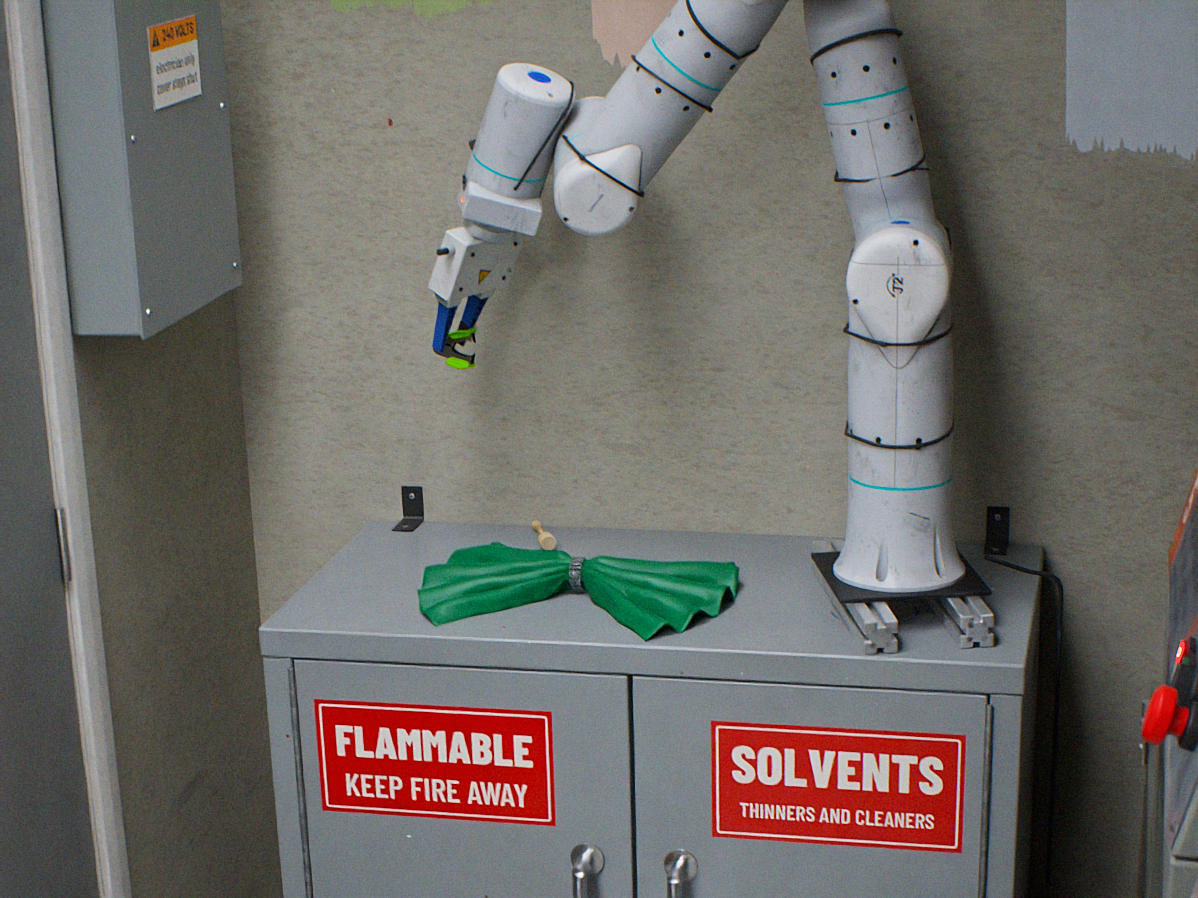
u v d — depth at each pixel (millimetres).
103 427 2883
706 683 2780
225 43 3124
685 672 2781
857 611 2733
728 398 3110
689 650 2769
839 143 2689
